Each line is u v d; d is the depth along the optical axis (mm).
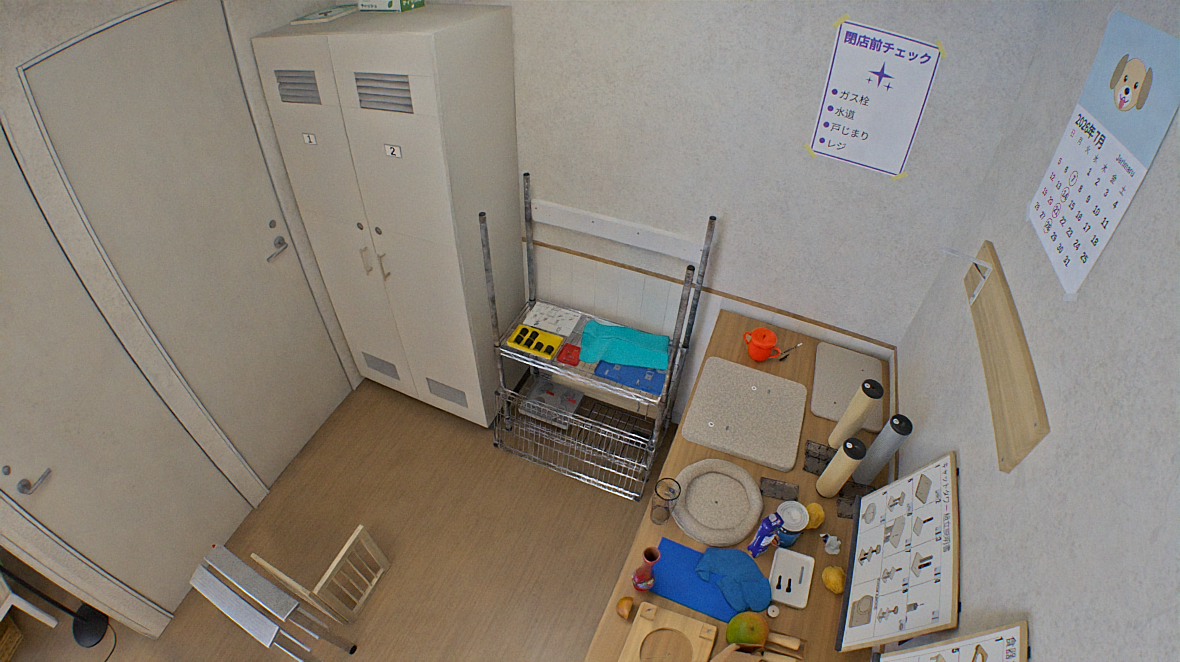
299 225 1988
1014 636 592
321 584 1588
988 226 1195
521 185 2006
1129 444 508
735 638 1086
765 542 1243
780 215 1665
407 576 1999
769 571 1274
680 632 1157
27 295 998
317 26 1431
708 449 1546
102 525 1372
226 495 1964
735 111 1493
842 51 1238
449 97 1406
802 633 1153
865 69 1242
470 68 1444
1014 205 1052
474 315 2000
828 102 1352
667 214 1843
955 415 1147
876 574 1075
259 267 1858
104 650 1549
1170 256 479
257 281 1869
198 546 1846
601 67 1560
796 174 1547
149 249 1372
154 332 1473
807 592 1212
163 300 1478
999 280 1033
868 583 1081
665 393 1903
